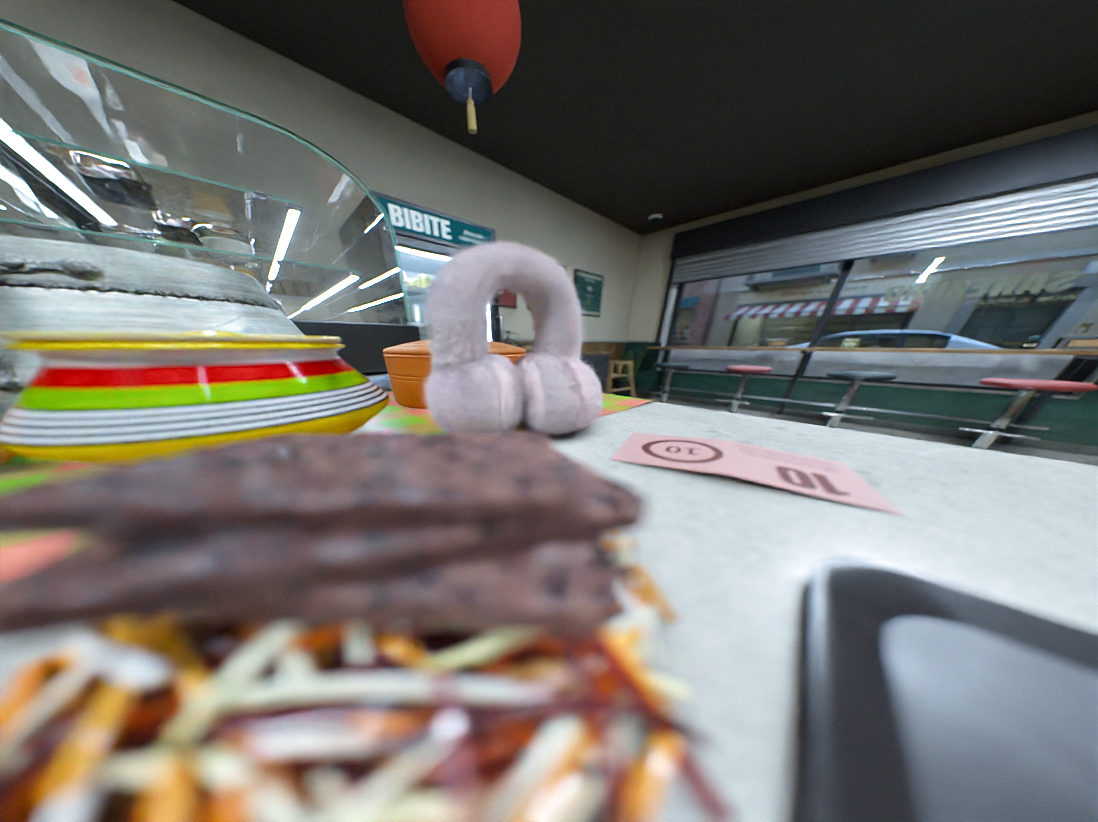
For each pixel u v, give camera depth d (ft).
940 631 0.235
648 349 12.339
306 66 4.363
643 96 4.869
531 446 0.273
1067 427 6.271
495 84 2.945
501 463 0.217
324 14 3.671
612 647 0.185
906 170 6.644
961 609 0.249
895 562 0.318
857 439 0.733
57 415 0.375
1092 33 3.861
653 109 5.137
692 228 9.870
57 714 0.173
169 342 0.403
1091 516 0.406
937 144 6.005
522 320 8.765
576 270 9.398
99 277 0.647
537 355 0.751
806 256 8.099
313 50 4.124
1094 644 0.216
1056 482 0.506
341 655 0.184
